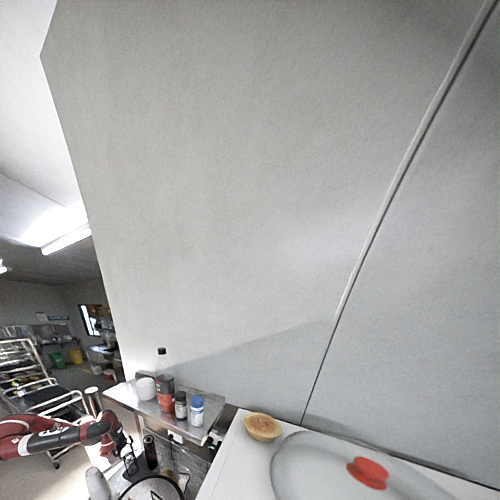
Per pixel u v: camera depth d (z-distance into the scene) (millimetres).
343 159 332
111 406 3220
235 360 596
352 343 409
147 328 793
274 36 340
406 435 424
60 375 4852
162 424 611
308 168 356
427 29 280
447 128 286
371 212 334
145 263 658
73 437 723
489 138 277
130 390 842
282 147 366
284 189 381
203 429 557
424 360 365
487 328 321
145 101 475
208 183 453
